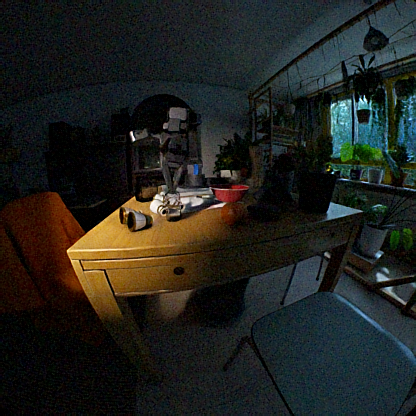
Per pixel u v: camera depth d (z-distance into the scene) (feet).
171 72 5.748
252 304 2.730
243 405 0.980
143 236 0.874
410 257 2.878
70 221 2.091
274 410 0.855
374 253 2.894
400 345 0.434
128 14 2.281
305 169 1.774
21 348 0.948
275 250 1.021
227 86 7.241
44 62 2.799
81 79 4.735
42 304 0.981
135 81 6.030
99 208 4.856
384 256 3.399
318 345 0.756
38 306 0.925
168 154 0.977
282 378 0.587
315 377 0.533
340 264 1.452
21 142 4.863
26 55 2.054
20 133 4.707
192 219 1.197
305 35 2.907
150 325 2.205
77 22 1.939
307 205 1.378
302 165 1.533
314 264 3.816
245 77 6.201
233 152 7.285
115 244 0.753
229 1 2.168
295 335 0.896
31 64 2.538
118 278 0.765
